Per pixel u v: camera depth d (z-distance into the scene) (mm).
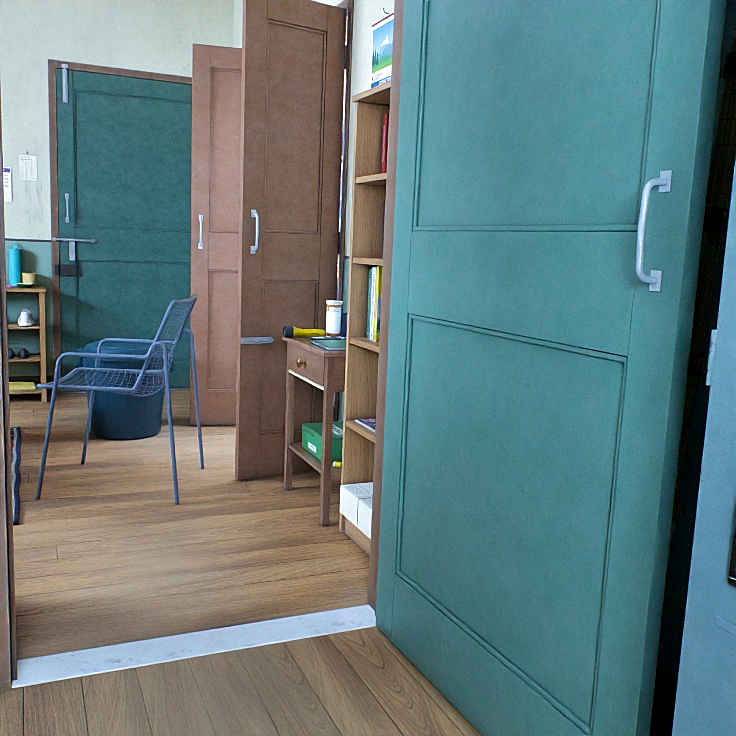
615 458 1302
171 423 3034
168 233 5246
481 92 1636
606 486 1332
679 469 1517
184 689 1820
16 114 4782
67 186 4951
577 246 1366
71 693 1785
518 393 1549
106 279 5143
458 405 1752
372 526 2250
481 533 1683
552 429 1458
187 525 2864
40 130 4848
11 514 1763
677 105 1159
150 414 4060
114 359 3883
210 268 4263
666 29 1173
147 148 5119
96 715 1707
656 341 1208
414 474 1946
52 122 4860
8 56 4716
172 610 2204
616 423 1307
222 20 5180
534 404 1504
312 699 1802
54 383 3010
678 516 1511
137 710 1732
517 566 1569
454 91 1730
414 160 1880
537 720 1506
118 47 4952
